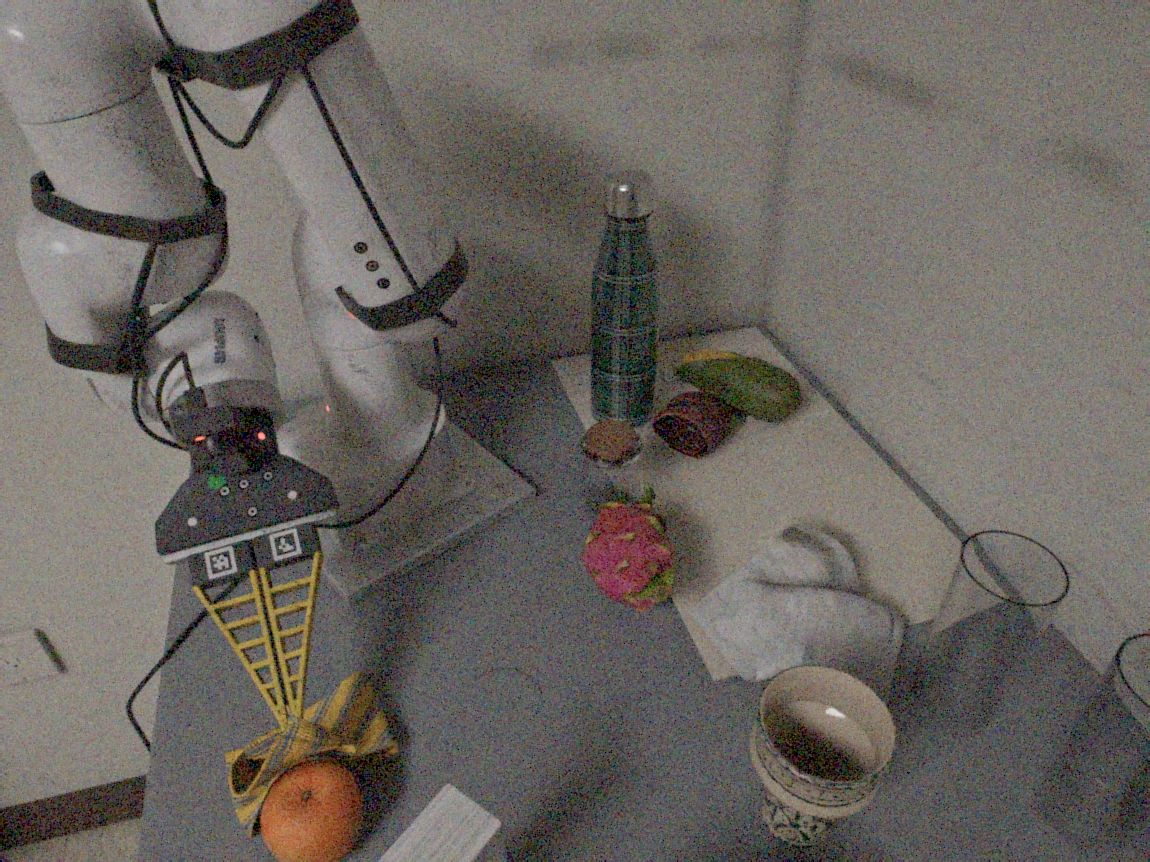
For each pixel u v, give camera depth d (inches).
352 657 24.34
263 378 22.14
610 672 23.86
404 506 27.74
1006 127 23.56
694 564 27.36
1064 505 24.01
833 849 19.53
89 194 18.01
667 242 36.85
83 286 19.10
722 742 21.96
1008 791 20.64
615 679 23.66
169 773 21.23
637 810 20.41
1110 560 22.68
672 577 23.48
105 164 17.67
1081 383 22.63
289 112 16.37
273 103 16.18
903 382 30.66
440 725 22.45
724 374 33.47
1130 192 20.06
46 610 38.41
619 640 24.82
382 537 27.53
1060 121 21.69
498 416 34.47
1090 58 20.41
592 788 20.91
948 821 20.03
